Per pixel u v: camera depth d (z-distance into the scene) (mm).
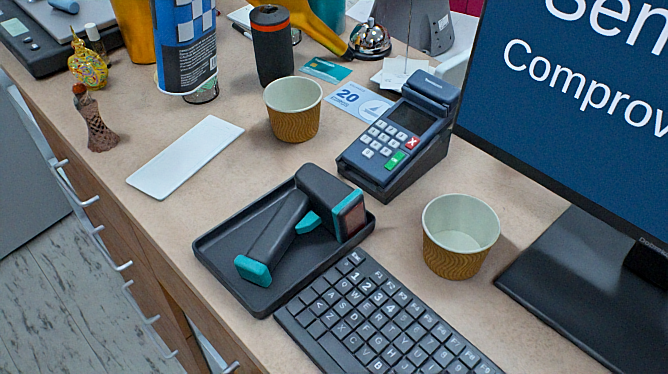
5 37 954
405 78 886
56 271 1790
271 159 778
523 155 594
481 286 617
